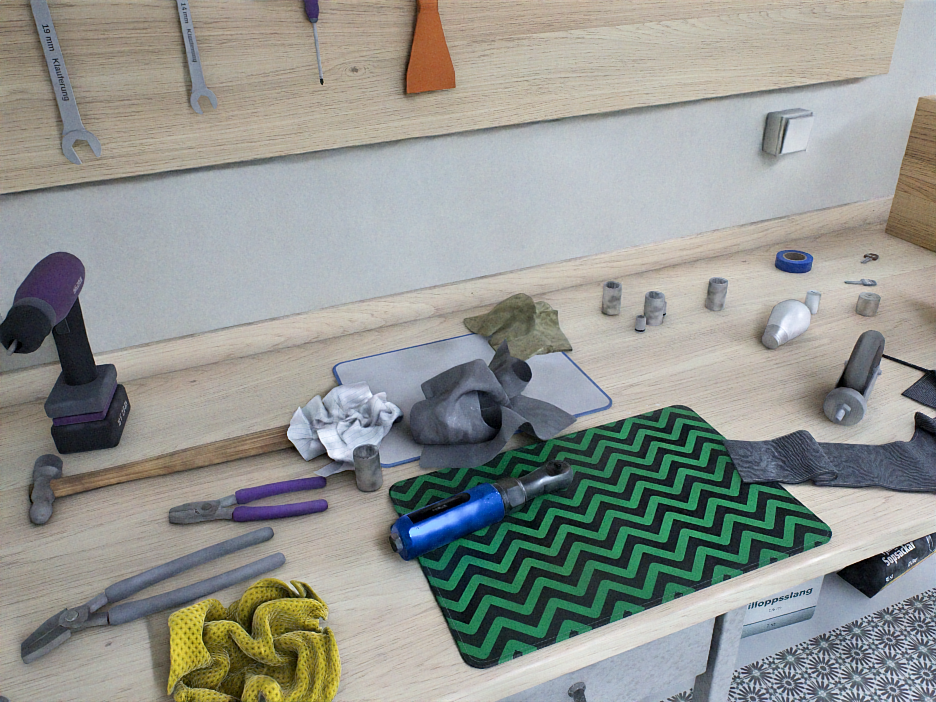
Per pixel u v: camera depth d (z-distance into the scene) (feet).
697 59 3.901
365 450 2.863
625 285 4.332
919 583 5.188
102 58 2.930
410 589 2.433
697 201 4.447
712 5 3.792
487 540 2.590
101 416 3.074
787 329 3.615
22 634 2.335
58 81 2.839
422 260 3.955
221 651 2.152
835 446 2.968
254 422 3.281
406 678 2.149
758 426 3.120
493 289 4.146
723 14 3.838
